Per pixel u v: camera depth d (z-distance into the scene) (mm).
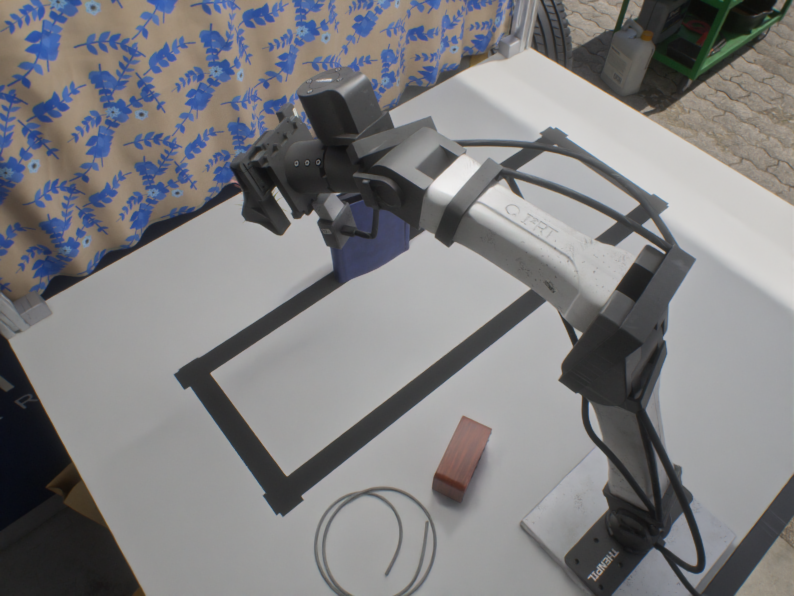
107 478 829
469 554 773
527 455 850
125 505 808
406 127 540
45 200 898
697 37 2762
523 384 914
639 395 517
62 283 1144
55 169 894
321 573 756
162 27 859
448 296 1009
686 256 468
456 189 502
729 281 1029
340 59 1123
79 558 1572
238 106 1025
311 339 960
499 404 895
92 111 884
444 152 530
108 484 824
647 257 475
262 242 1078
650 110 2656
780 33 3020
